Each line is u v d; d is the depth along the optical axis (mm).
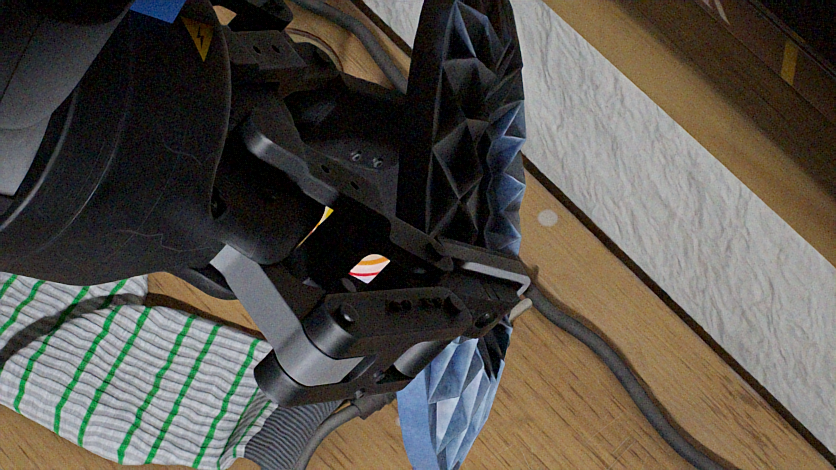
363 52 1118
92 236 455
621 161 1007
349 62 1115
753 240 944
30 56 406
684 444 980
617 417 997
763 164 492
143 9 450
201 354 1015
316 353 475
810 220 488
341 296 482
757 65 498
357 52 1118
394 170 640
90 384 994
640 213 1020
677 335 1020
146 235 464
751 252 951
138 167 450
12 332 1025
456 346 581
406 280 526
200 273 482
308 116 571
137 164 450
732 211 945
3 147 415
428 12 578
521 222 1057
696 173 953
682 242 1001
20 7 398
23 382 992
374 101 576
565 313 1028
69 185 440
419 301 508
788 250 923
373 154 595
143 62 447
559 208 1061
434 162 563
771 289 955
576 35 974
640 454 986
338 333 472
